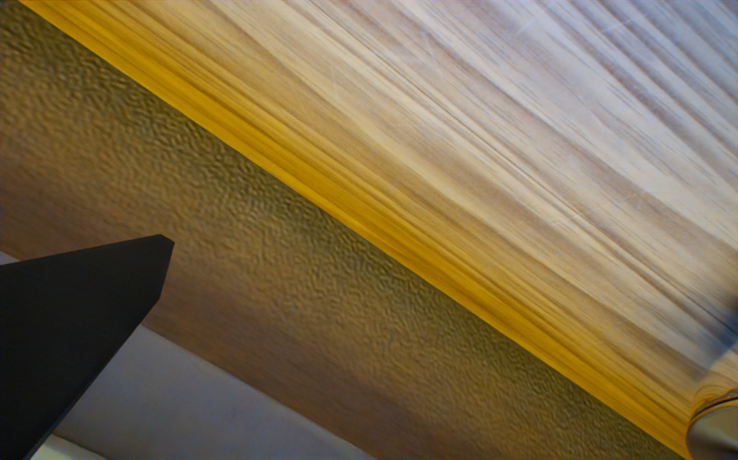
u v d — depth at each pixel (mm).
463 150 281
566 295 341
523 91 246
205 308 336
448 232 333
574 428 445
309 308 369
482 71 245
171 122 365
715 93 221
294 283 369
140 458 285
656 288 311
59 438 258
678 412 396
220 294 343
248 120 318
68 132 333
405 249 360
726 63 212
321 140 310
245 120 319
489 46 235
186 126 369
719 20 202
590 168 265
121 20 295
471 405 406
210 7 269
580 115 246
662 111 233
